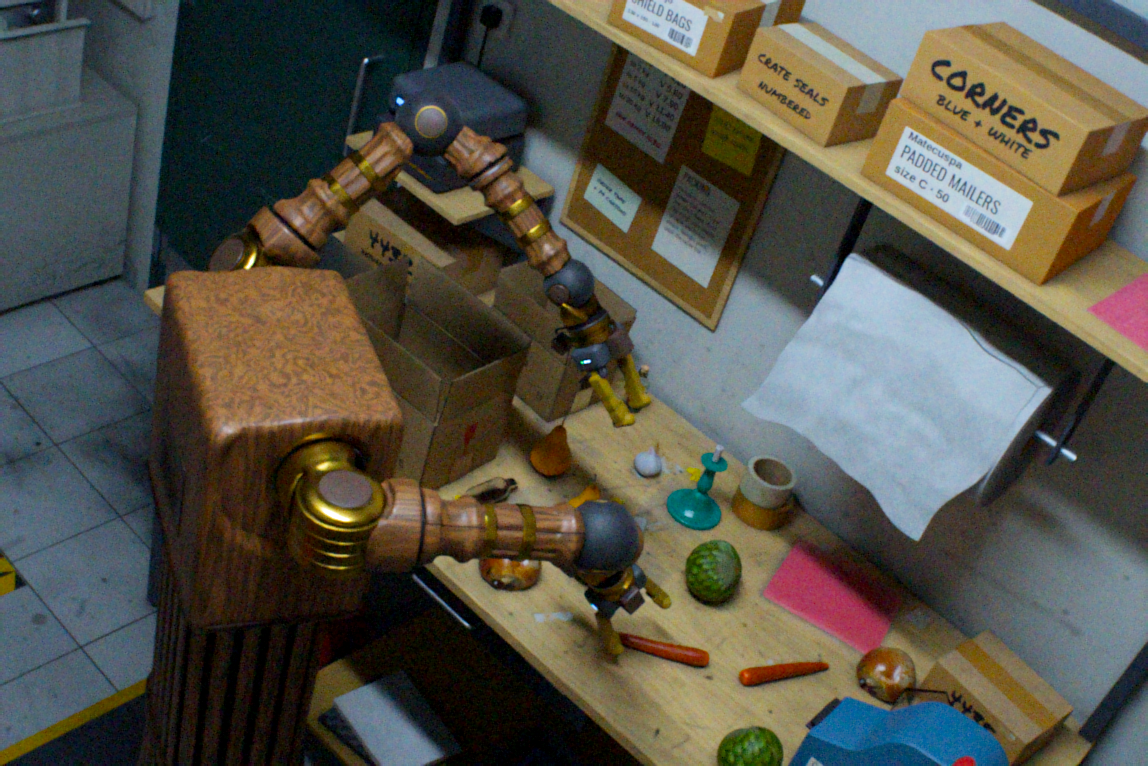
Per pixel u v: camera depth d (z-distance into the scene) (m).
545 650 2.141
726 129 2.431
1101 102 1.785
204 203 3.620
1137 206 1.988
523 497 2.406
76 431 3.484
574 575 2.095
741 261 2.505
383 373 1.681
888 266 2.070
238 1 3.256
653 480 2.534
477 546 1.589
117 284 4.002
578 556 1.654
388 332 2.486
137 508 3.336
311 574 1.721
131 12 3.586
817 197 2.362
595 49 2.582
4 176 3.447
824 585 2.425
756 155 2.407
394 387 2.261
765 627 2.306
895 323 2.010
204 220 3.645
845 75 1.929
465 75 2.662
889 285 2.038
